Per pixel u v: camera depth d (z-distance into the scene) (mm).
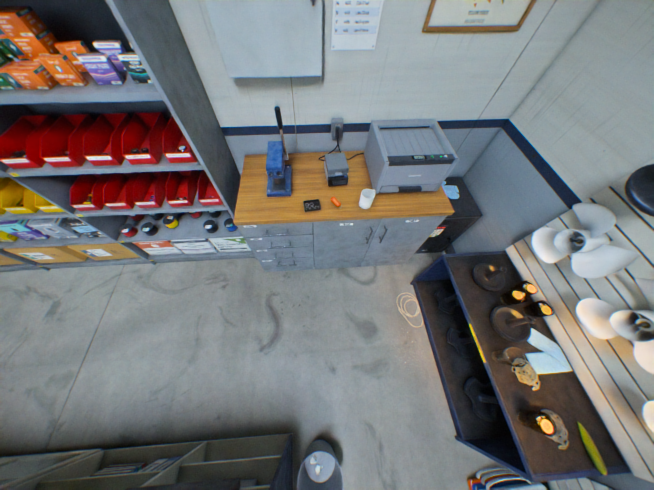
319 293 1927
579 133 1047
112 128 1195
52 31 917
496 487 1227
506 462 1052
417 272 2038
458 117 1379
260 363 1647
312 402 1528
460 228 1762
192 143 990
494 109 1349
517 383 1089
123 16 637
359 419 1483
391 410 1510
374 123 1282
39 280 1963
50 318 1798
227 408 1507
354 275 2017
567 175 1104
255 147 1471
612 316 844
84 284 1948
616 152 926
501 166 1476
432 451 1404
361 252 1685
